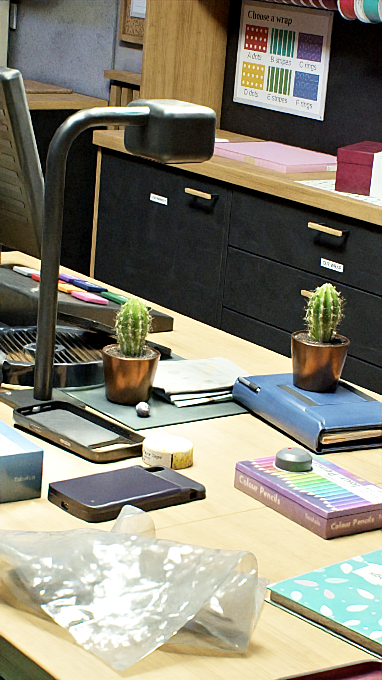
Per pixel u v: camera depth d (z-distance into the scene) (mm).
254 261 3828
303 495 1497
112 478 1534
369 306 3515
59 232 1741
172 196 4074
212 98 4509
